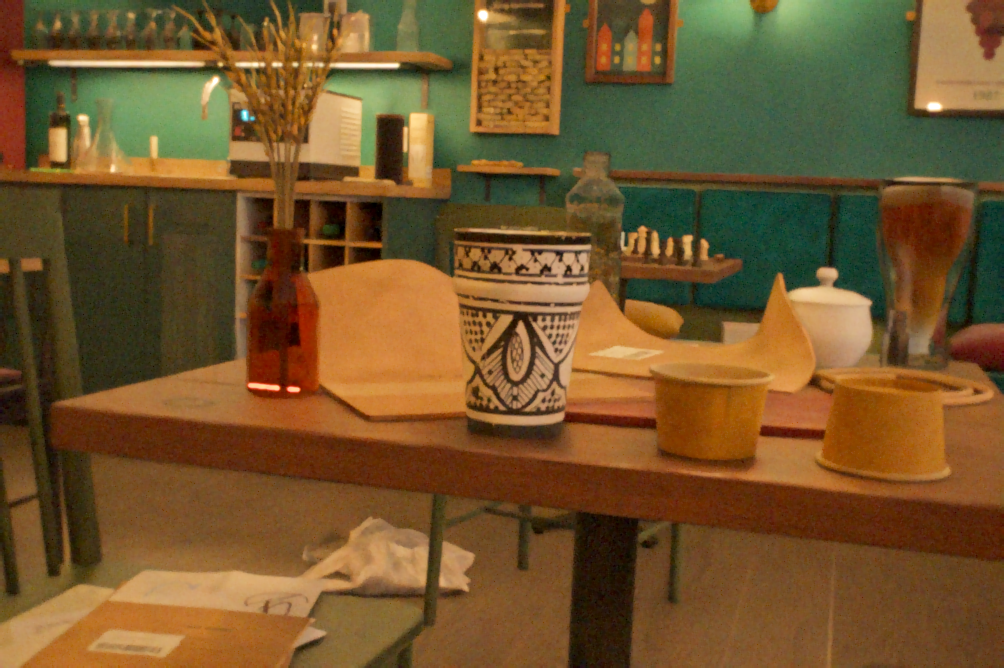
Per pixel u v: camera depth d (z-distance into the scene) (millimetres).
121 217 3901
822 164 3761
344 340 929
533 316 677
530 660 2240
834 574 2855
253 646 1074
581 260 689
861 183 3659
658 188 3834
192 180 3775
